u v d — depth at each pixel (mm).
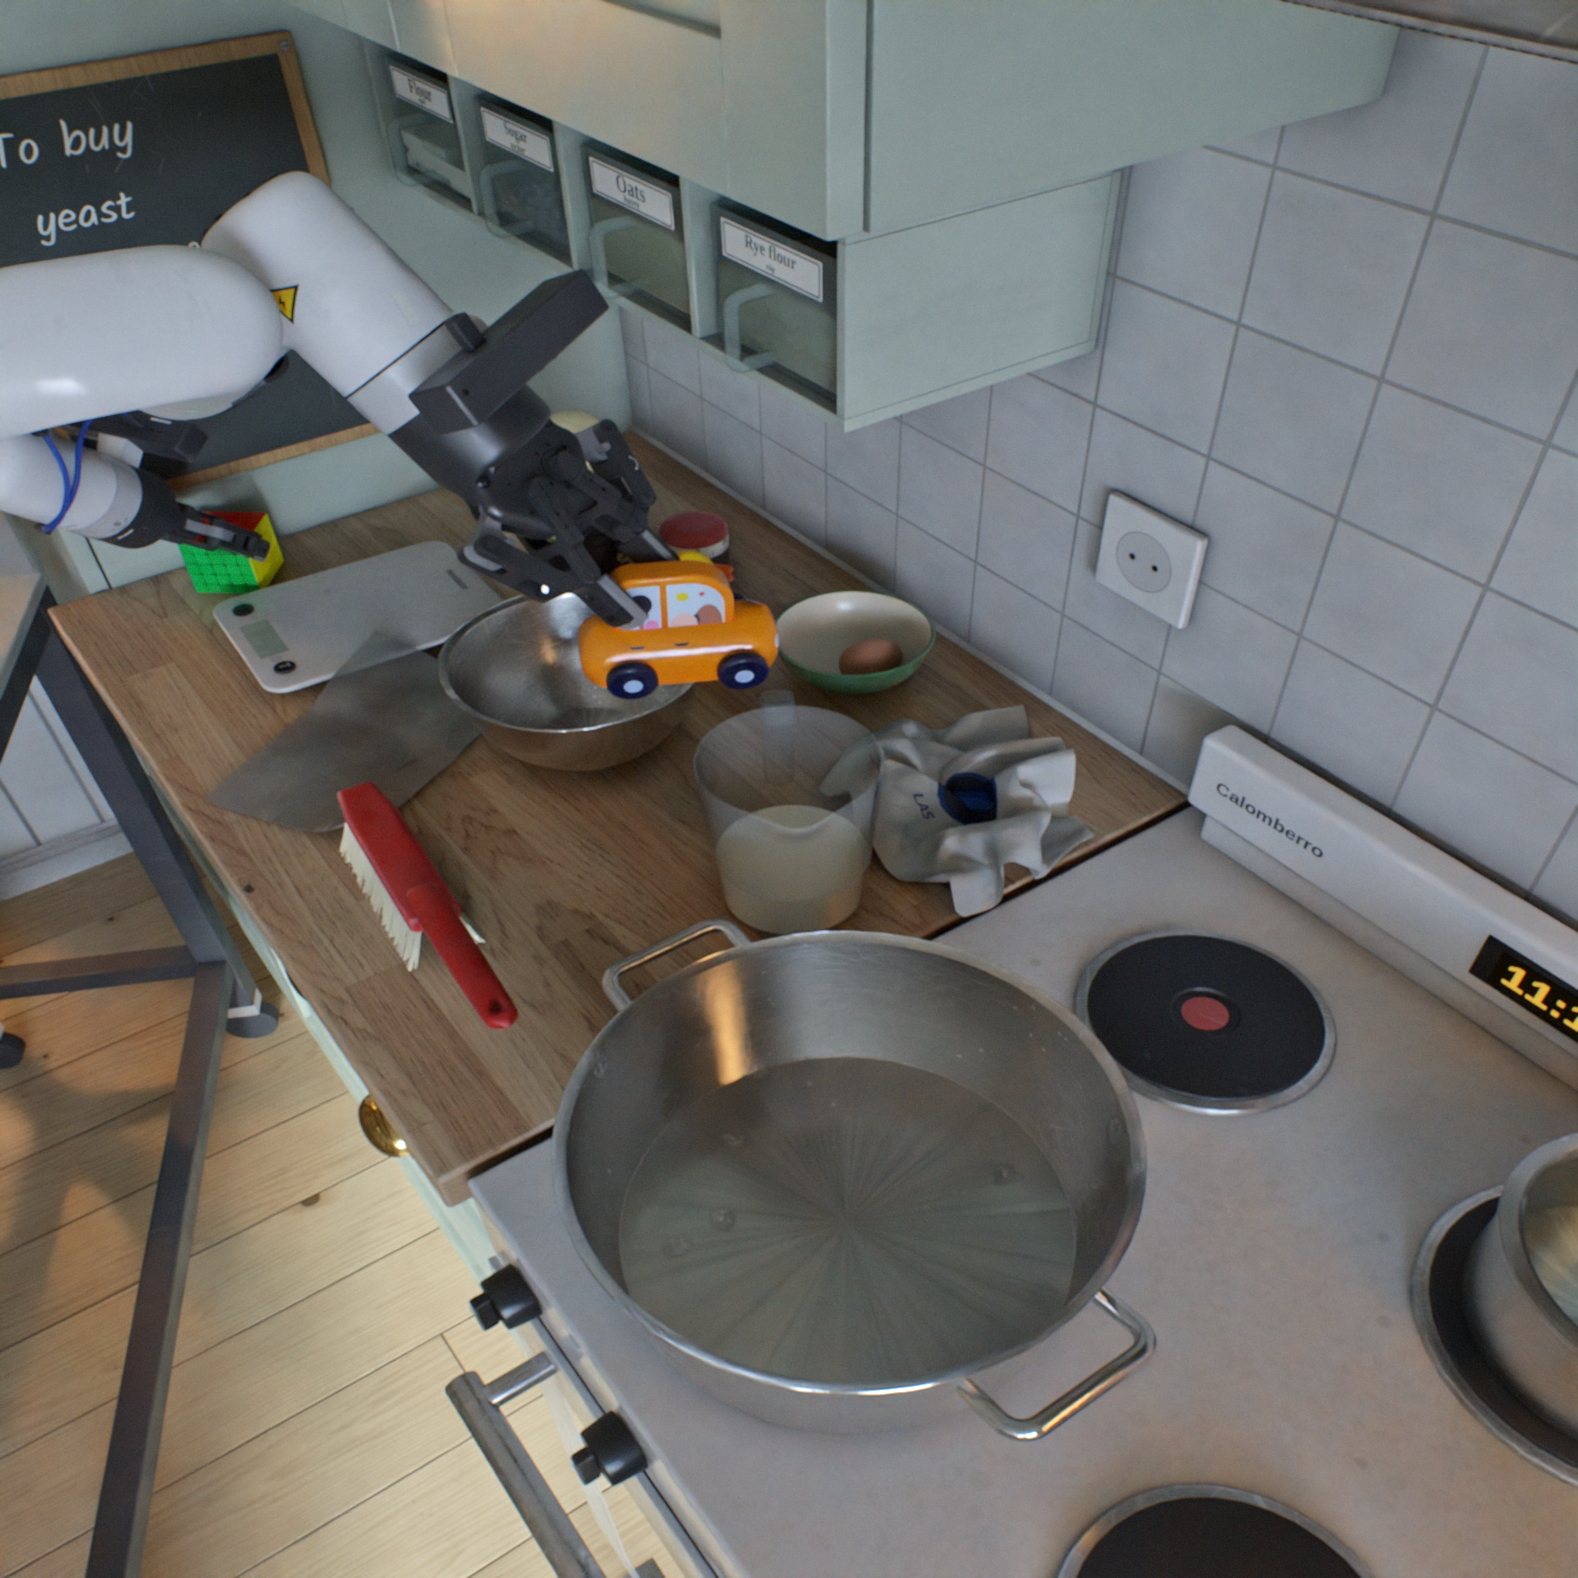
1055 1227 803
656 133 646
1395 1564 679
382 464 1431
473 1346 1660
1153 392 932
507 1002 864
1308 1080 886
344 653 1232
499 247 1356
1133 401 951
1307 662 937
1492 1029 911
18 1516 1526
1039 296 893
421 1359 1649
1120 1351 761
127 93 1095
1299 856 973
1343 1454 718
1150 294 895
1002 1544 689
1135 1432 728
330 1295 1712
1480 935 875
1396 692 889
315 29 1151
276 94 1154
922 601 1272
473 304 1377
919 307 843
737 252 887
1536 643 793
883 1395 650
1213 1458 718
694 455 1489
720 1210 816
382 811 1017
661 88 626
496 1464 848
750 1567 684
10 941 2165
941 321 860
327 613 1280
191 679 1237
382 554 1354
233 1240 1771
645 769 1133
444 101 1115
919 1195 820
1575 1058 868
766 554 1371
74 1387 1632
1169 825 1071
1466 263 721
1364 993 944
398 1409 1605
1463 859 910
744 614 849
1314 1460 716
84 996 2078
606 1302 788
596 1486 1100
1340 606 892
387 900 994
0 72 1052
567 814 1094
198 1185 1633
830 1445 727
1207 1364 755
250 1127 1898
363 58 1185
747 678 850
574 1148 743
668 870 1045
